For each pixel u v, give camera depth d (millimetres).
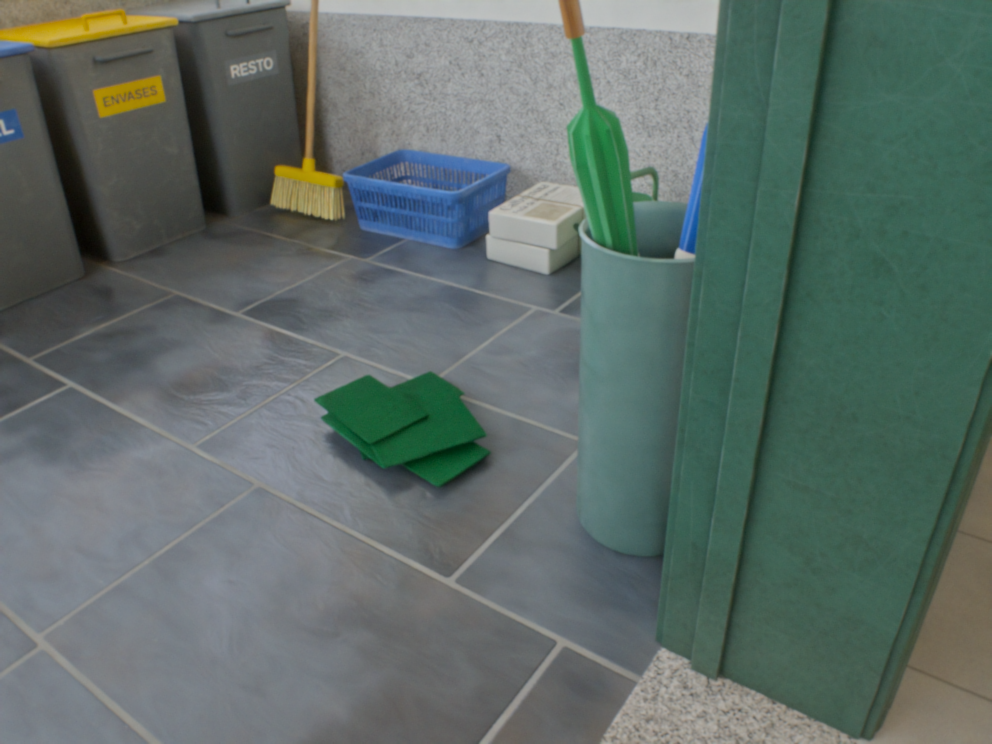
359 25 2426
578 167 904
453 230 2297
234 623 1077
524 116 2231
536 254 2006
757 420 766
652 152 2055
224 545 1210
